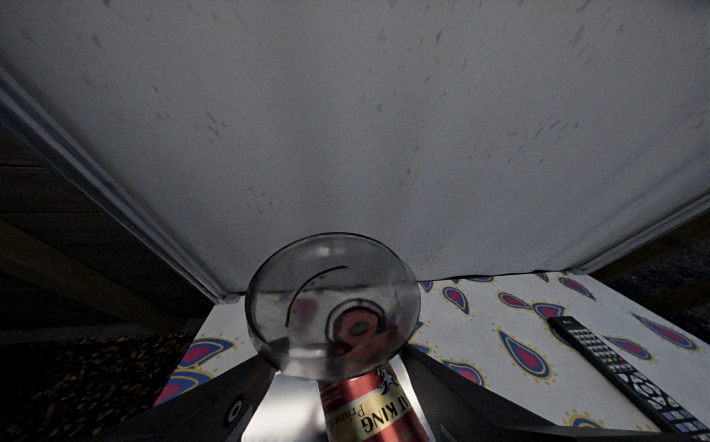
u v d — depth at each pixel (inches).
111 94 5.23
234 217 8.85
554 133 7.82
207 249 10.51
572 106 7.10
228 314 12.68
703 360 11.73
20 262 17.12
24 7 4.07
